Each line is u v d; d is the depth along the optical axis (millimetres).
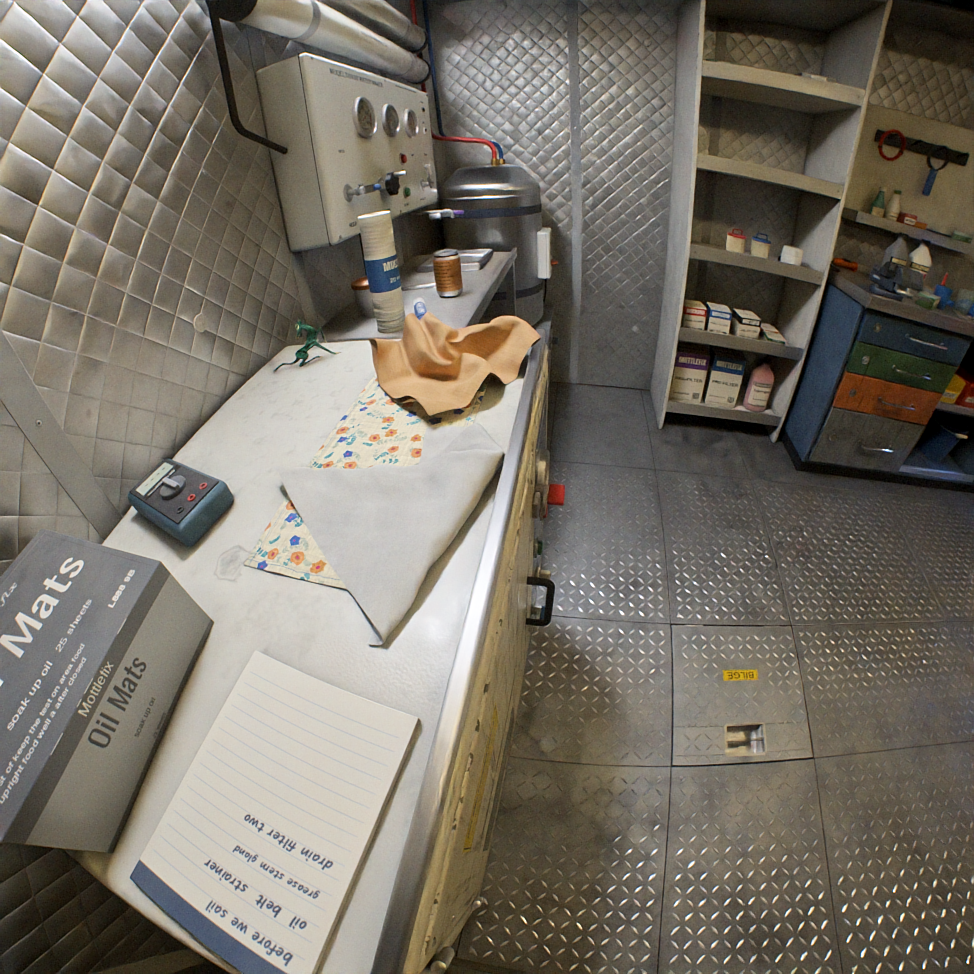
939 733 716
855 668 944
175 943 396
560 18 1019
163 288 465
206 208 499
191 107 396
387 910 155
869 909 484
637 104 1213
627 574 1345
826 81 752
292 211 676
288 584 357
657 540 1436
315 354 721
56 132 245
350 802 214
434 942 179
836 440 1422
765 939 504
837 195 986
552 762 928
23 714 161
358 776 227
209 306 568
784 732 866
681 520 1492
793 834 660
